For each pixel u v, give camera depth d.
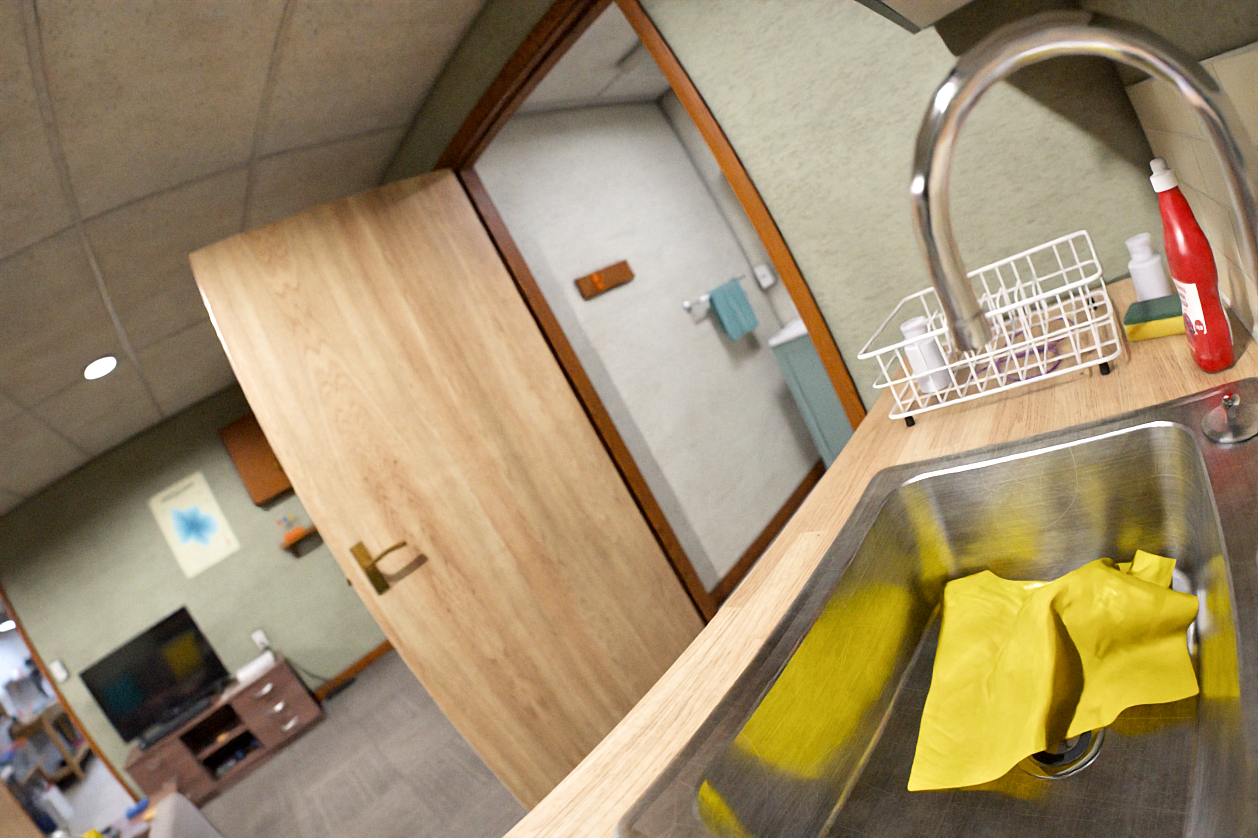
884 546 0.571
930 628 0.578
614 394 2.250
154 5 0.701
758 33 0.990
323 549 3.722
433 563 1.518
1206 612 0.271
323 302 1.485
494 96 1.533
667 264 2.636
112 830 1.422
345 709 3.065
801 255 1.176
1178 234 0.353
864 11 0.833
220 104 1.135
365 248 1.592
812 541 0.608
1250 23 0.134
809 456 2.985
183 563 3.062
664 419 2.383
